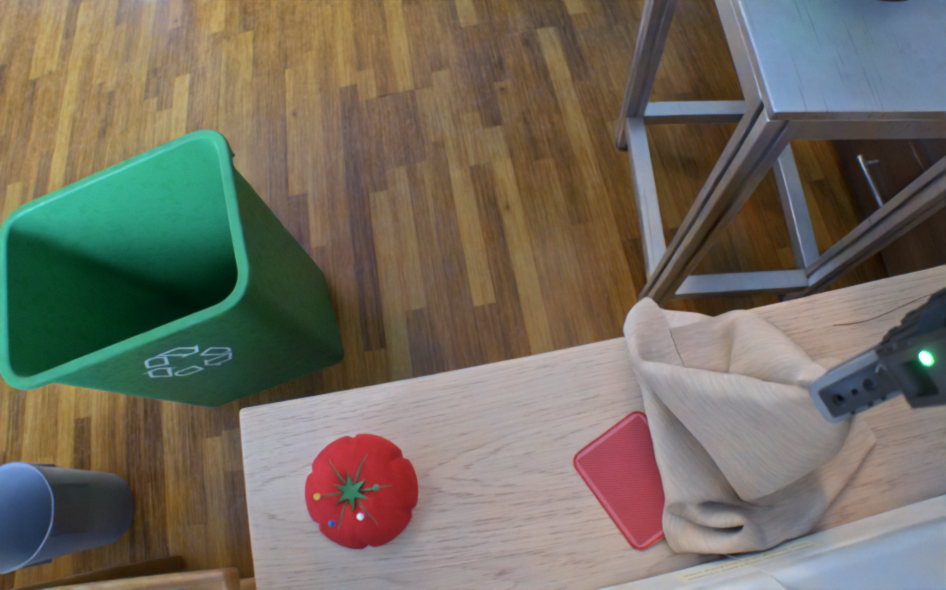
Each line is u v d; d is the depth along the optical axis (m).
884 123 0.484
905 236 1.003
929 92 0.465
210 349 0.798
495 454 0.355
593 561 0.330
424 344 1.145
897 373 0.190
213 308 0.661
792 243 1.047
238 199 0.716
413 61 1.382
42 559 0.864
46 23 1.567
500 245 1.203
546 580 0.328
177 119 1.385
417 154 1.290
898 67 0.476
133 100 1.423
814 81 0.475
